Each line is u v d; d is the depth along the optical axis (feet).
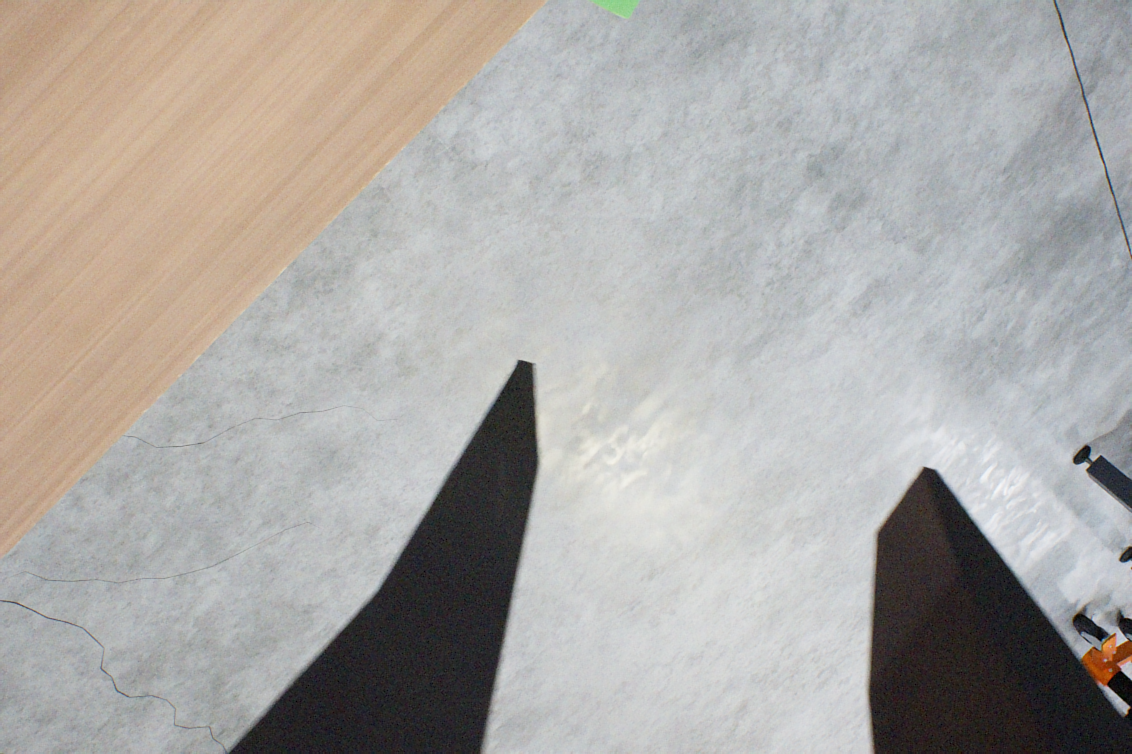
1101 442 10.911
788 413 8.192
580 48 5.769
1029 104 7.788
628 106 6.102
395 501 6.706
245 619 6.586
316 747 0.372
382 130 1.294
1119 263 9.423
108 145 1.150
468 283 6.165
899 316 8.270
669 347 7.216
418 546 0.437
